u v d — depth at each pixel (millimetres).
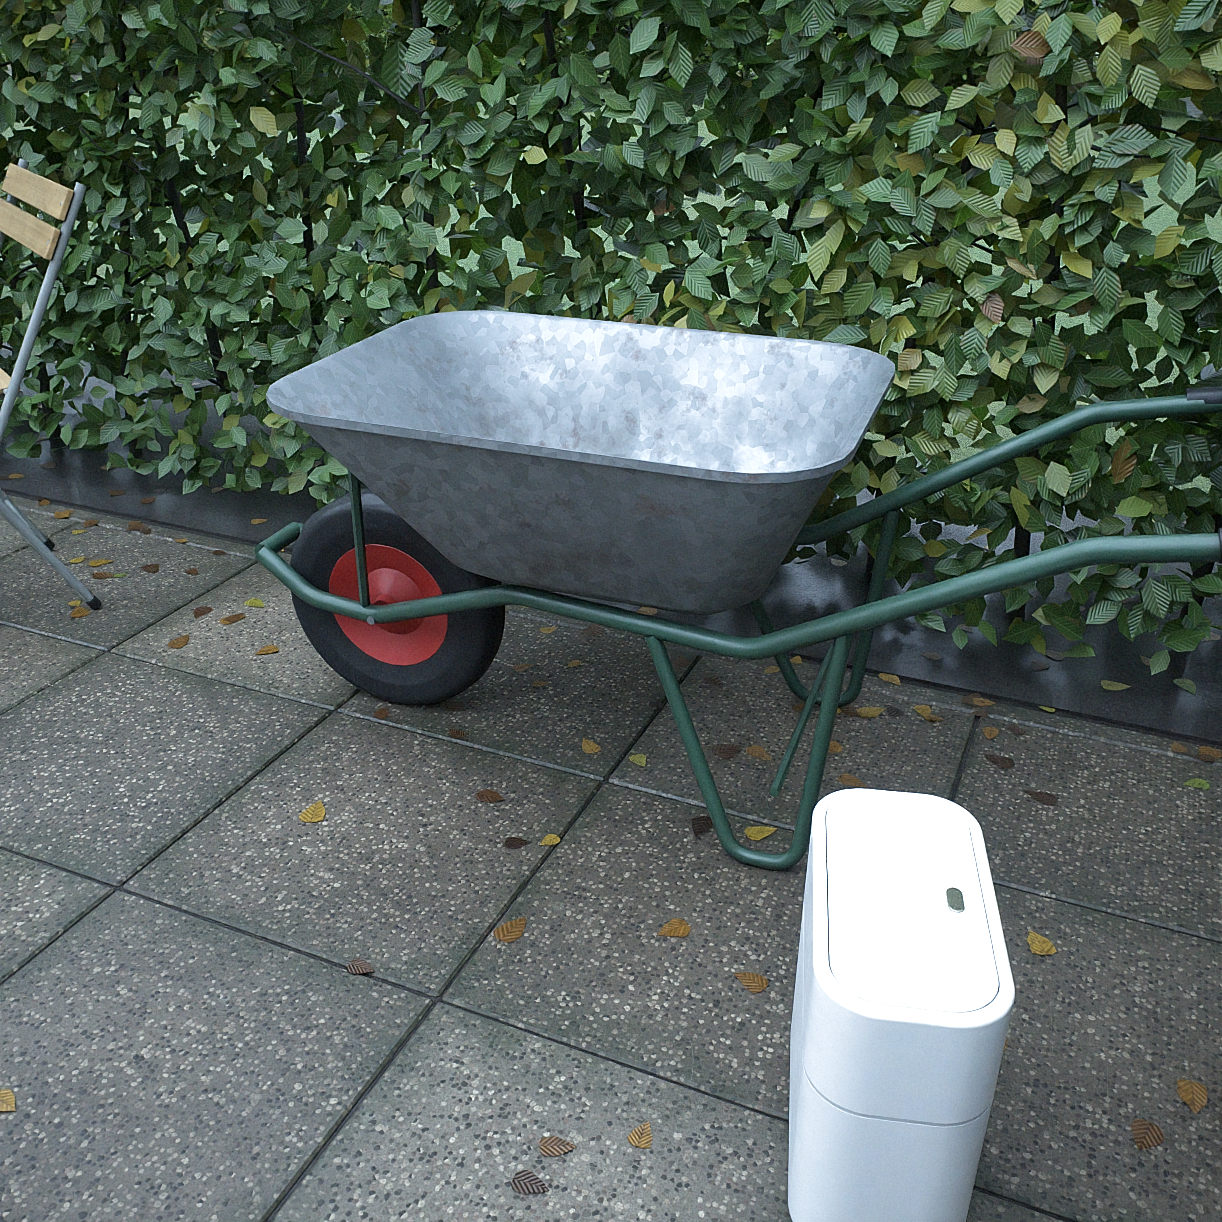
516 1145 1282
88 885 1646
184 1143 1280
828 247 1937
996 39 1772
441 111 2215
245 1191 1229
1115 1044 1414
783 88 1909
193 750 1940
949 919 1113
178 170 2581
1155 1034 1428
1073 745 1978
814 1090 1089
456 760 1923
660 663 1645
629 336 1981
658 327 1972
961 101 1786
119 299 2657
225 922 1587
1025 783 1881
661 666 1646
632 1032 1422
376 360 1862
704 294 2107
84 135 2559
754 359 1923
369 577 1987
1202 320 2042
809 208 2003
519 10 2056
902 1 1789
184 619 2343
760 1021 1440
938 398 1972
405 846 1728
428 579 1934
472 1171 1253
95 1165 1255
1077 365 1991
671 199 2157
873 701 2096
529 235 2530
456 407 1958
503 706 2069
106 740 1963
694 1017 1444
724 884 1661
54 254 2076
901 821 1245
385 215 2390
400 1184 1238
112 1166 1254
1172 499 2013
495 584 1925
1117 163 1718
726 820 1689
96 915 1593
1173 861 1715
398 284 2302
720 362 1939
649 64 1979
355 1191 1230
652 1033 1421
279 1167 1255
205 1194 1226
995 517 2035
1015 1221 1207
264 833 1751
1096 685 2144
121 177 2545
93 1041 1402
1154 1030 1433
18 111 2615
